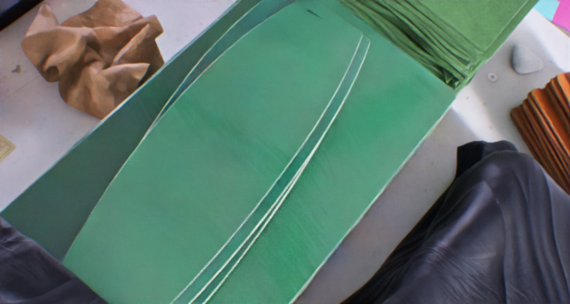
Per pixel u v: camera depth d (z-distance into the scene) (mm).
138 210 703
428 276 773
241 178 731
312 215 784
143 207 705
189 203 713
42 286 668
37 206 725
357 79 868
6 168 877
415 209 971
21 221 716
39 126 908
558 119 996
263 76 791
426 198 981
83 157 757
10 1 928
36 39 884
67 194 737
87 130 919
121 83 900
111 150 766
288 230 771
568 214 839
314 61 823
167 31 1003
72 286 669
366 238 939
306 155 761
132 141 775
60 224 723
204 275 696
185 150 731
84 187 743
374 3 948
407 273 806
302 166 756
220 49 801
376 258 930
